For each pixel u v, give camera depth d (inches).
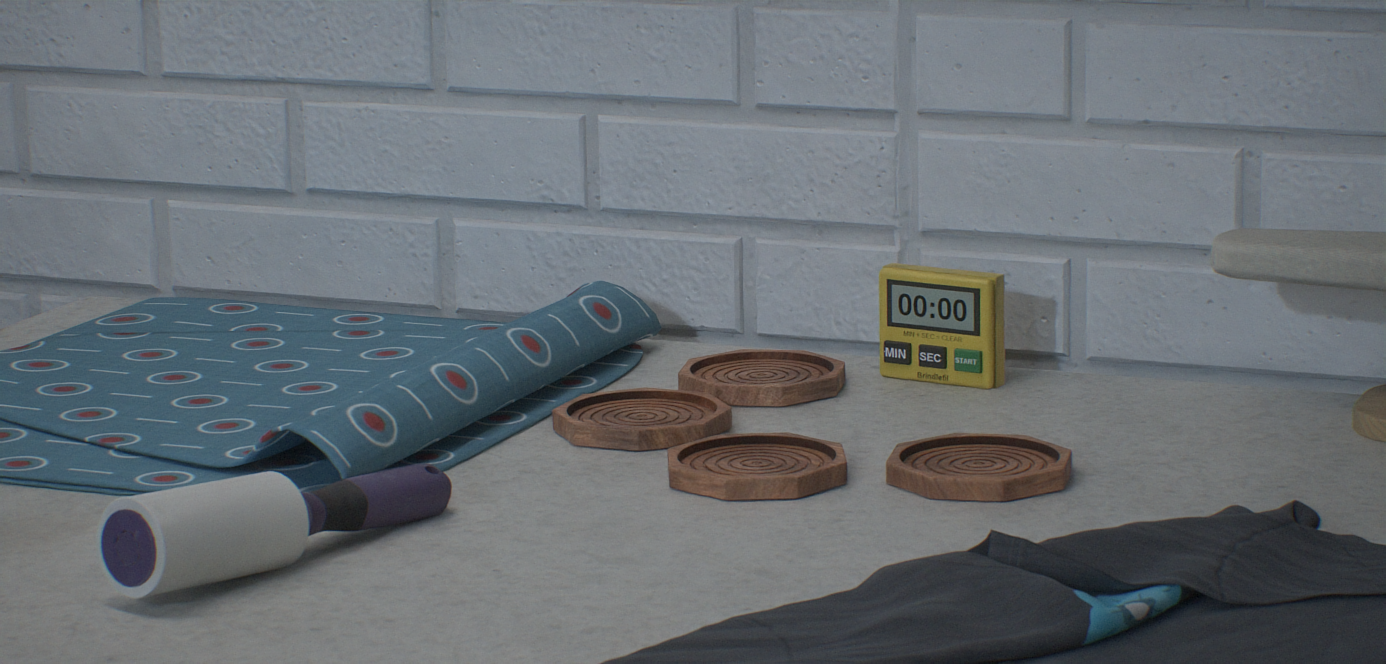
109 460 81.03
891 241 91.35
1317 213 86.49
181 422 83.77
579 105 94.13
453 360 83.56
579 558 73.49
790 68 91.28
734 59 91.92
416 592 71.34
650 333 91.79
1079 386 87.28
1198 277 88.05
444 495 76.61
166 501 70.31
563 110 94.35
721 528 75.49
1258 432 82.53
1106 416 84.29
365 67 96.28
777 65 91.40
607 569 72.67
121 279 100.86
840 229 91.86
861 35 90.31
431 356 89.82
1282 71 86.13
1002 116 89.42
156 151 99.48
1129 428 83.13
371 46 96.07
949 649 65.18
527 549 74.21
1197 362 88.53
